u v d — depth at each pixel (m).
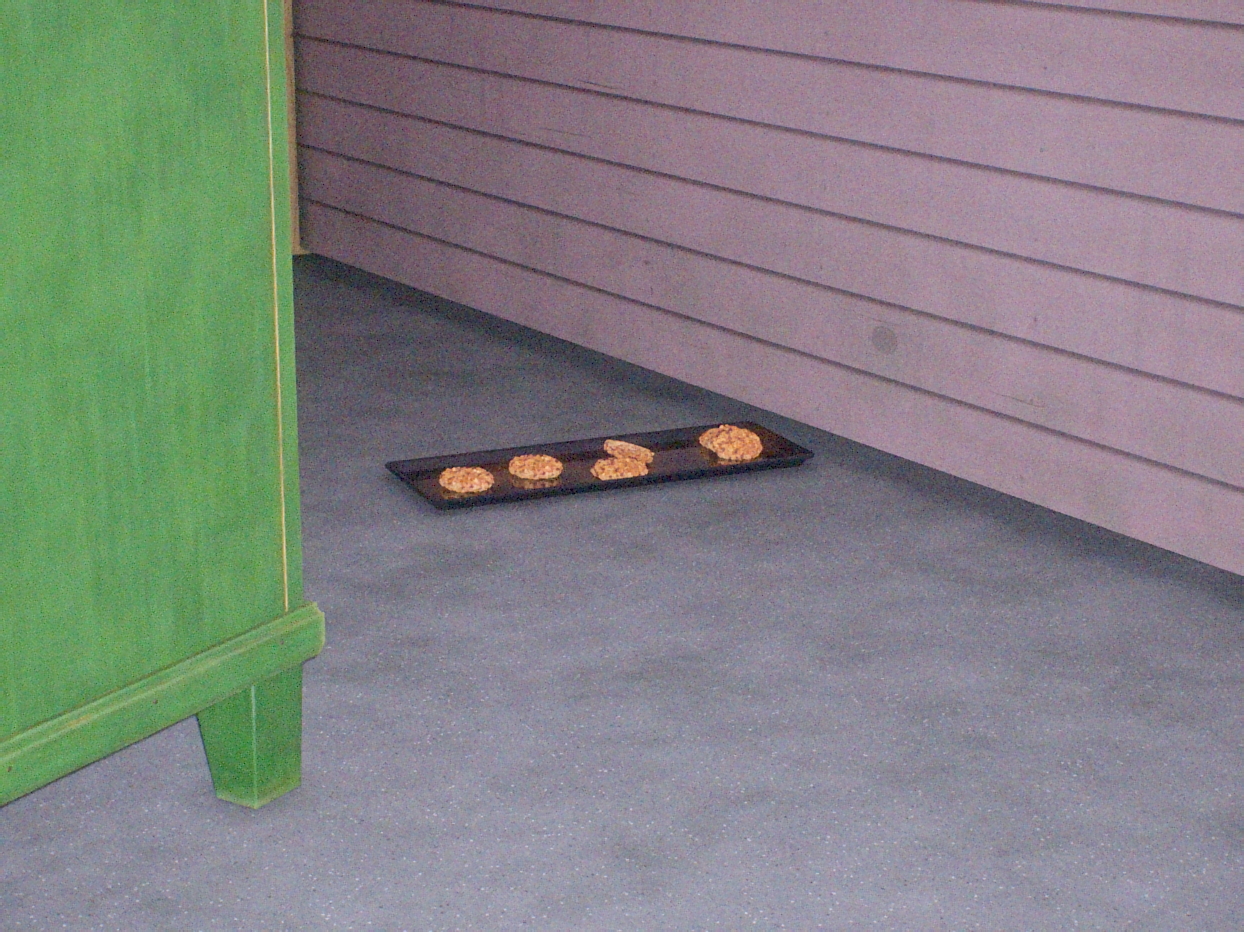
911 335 3.050
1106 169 2.721
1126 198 2.702
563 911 1.930
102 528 1.878
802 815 2.113
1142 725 2.322
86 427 1.845
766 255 3.280
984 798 2.152
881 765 2.223
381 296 4.250
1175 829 2.090
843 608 2.648
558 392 3.585
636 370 3.723
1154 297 2.689
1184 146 2.618
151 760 2.222
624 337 3.607
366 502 3.027
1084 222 2.763
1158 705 2.374
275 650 2.075
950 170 2.941
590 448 3.250
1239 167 2.557
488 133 3.847
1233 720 2.337
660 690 2.404
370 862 2.015
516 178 3.796
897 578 2.750
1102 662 2.490
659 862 2.019
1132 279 2.713
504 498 3.015
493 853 2.034
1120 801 2.147
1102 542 2.887
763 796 2.153
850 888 1.974
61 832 2.069
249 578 2.049
